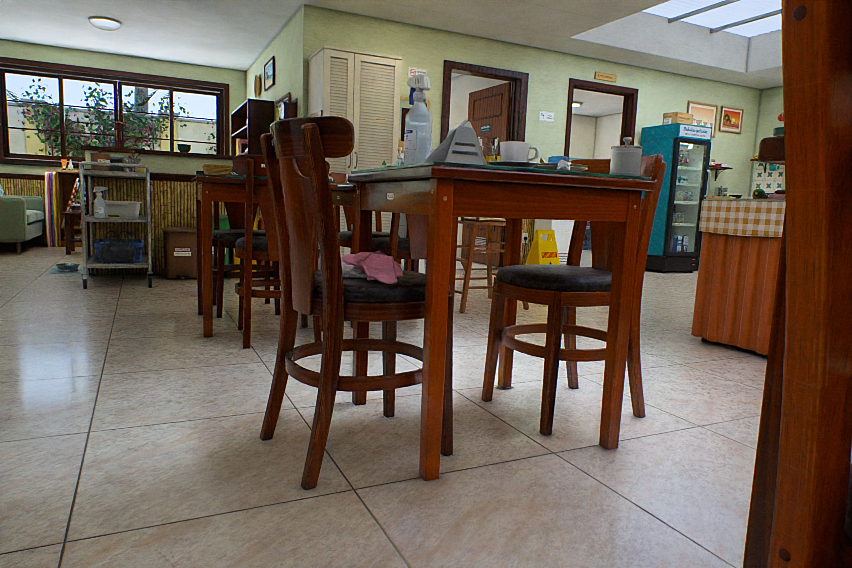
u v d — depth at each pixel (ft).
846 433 1.444
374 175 5.575
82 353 8.237
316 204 4.422
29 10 18.970
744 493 4.857
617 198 5.257
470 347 9.499
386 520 4.223
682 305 14.793
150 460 5.022
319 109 16.612
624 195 5.285
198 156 16.546
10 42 22.944
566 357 5.954
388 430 5.896
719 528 4.297
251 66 25.553
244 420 6.006
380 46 18.475
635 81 23.095
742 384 8.020
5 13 19.402
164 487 4.569
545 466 5.215
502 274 6.379
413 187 4.953
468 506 4.467
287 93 18.999
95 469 4.819
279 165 5.200
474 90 24.832
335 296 4.572
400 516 4.285
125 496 4.411
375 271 4.963
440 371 4.746
